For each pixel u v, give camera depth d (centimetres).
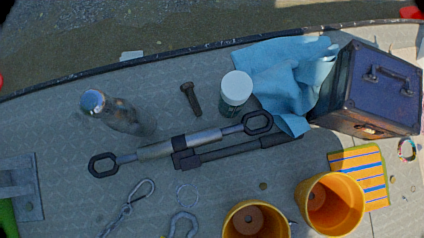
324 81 50.4
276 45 57.5
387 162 54.6
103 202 52.9
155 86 57.5
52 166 54.1
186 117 56.2
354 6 170.8
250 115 52.9
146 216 52.5
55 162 54.3
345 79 40.1
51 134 55.4
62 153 54.7
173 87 57.4
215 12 168.2
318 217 48.2
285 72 49.3
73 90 57.3
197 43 164.1
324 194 52.4
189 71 58.1
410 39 60.5
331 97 44.2
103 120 35.5
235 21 167.1
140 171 54.1
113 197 53.1
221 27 166.2
